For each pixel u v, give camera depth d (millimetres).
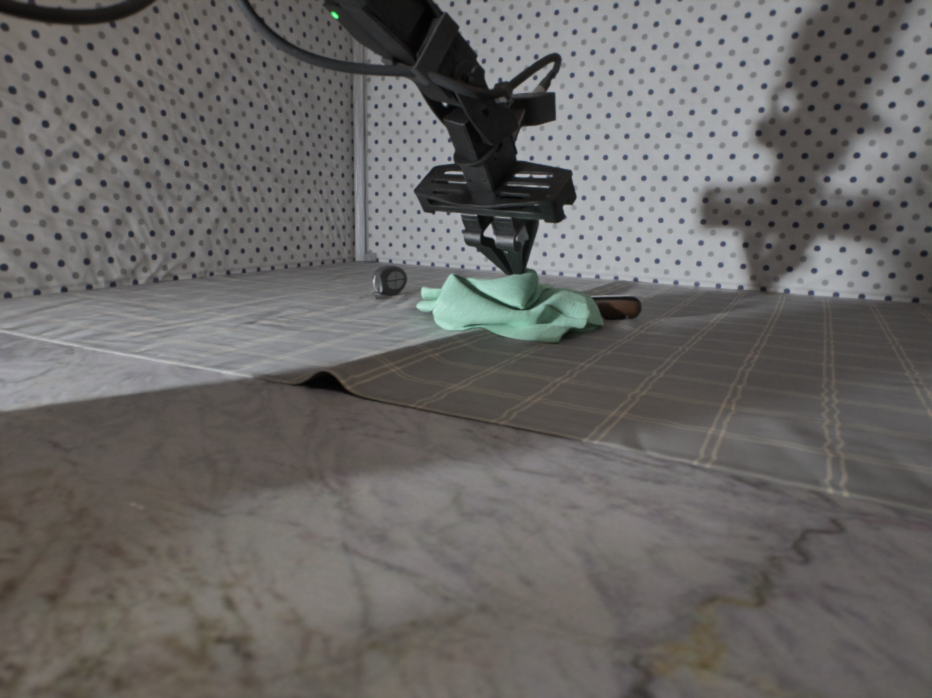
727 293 943
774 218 962
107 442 322
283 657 174
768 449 332
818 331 663
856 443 344
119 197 849
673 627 191
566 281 1041
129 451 311
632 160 1040
